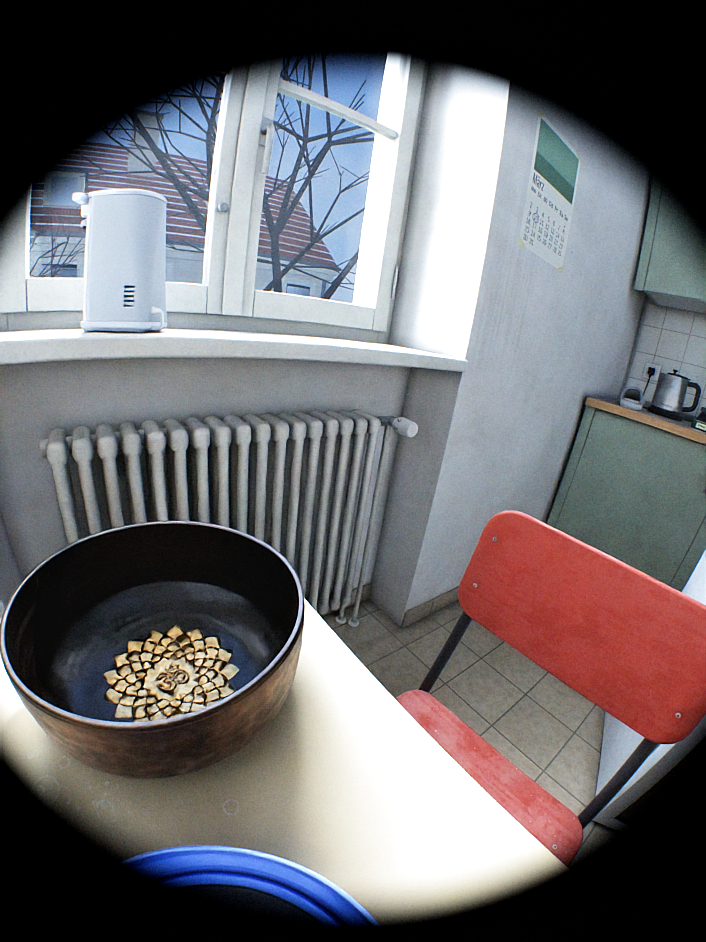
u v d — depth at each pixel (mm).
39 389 615
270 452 879
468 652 1300
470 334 968
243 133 676
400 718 269
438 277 1011
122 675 258
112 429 664
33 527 699
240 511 844
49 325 663
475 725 1018
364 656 1239
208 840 170
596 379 1606
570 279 1161
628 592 399
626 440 1456
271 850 171
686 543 1296
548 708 1081
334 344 738
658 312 1634
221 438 746
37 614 229
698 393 1371
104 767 163
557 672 464
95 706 225
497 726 1017
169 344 551
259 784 208
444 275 993
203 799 192
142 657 279
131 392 728
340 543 1105
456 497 1244
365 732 255
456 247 941
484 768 491
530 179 859
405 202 1026
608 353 1592
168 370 756
